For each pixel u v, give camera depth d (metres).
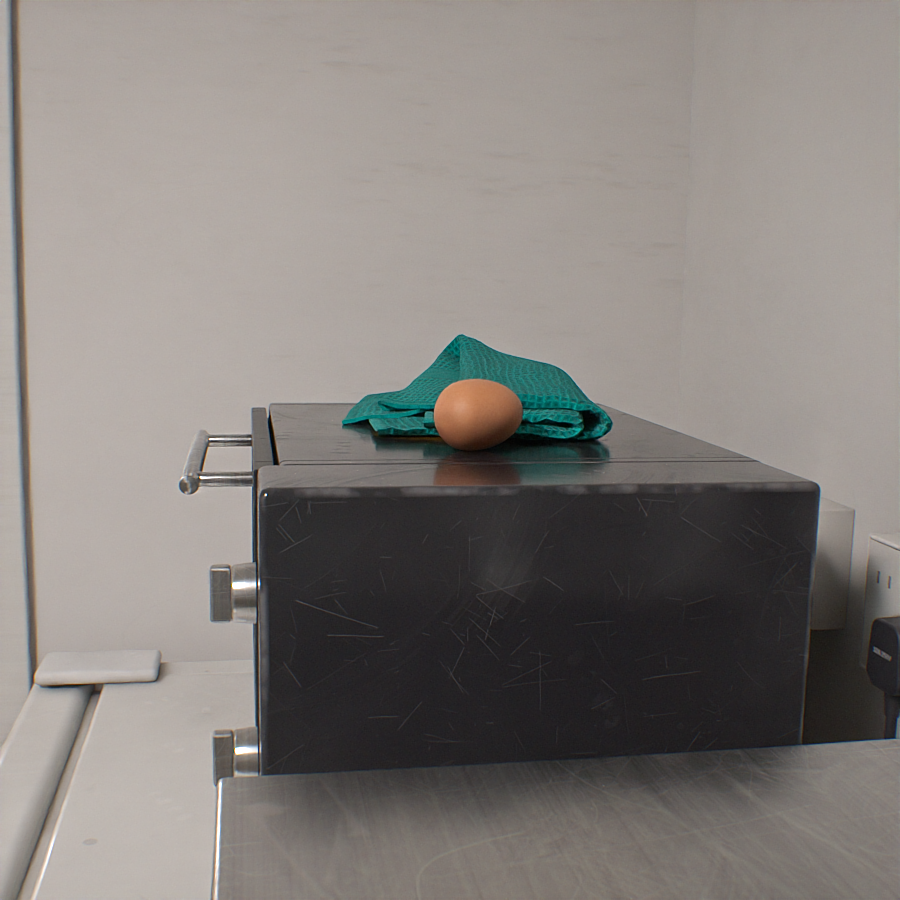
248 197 1.017
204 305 1.025
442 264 1.056
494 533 0.581
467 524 0.578
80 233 0.997
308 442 0.719
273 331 1.039
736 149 0.976
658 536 0.597
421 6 1.018
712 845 0.397
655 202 1.083
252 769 0.601
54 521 1.030
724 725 0.620
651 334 1.101
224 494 1.053
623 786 0.443
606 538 0.592
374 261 1.045
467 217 1.054
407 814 0.416
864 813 0.422
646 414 1.113
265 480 0.583
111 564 1.044
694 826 0.411
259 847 0.389
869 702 0.770
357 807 0.421
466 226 1.055
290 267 1.033
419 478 0.597
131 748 0.836
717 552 0.604
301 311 1.040
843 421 0.804
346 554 0.569
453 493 0.575
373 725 0.585
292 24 1.001
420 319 1.060
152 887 0.644
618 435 0.783
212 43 0.992
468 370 0.820
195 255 1.017
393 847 0.392
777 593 0.614
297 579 0.567
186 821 0.725
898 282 0.733
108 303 1.010
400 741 0.589
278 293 1.034
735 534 0.604
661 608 0.603
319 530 0.565
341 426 0.801
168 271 1.015
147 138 0.995
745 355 0.964
